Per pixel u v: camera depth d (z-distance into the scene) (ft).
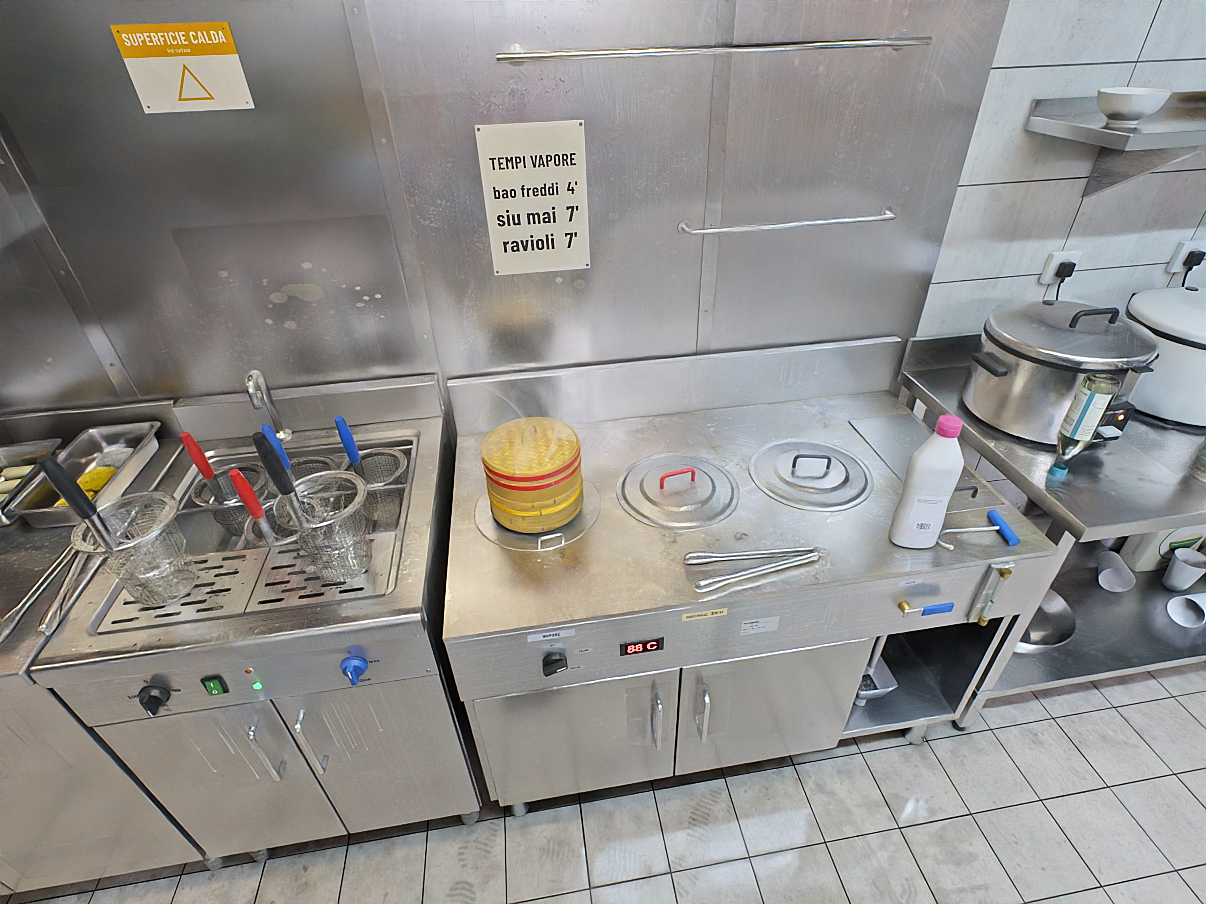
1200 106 4.939
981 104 4.707
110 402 4.939
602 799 5.451
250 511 3.873
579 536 4.385
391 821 4.799
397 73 4.009
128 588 3.628
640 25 4.071
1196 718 5.912
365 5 3.784
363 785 4.458
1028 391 4.691
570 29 4.023
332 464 4.798
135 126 3.948
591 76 4.191
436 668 3.845
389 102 4.092
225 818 4.417
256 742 3.791
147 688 3.517
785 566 4.053
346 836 5.252
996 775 5.525
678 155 4.565
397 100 4.093
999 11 4.361
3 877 4.395
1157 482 4.457
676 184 4.680
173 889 4.963
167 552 3.813
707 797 5.436
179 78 3.840
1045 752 5.682
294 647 3.487
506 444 4.275
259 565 3.886
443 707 4.089
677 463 5.026
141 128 3.959
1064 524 4.265
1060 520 4.294
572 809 5.383
